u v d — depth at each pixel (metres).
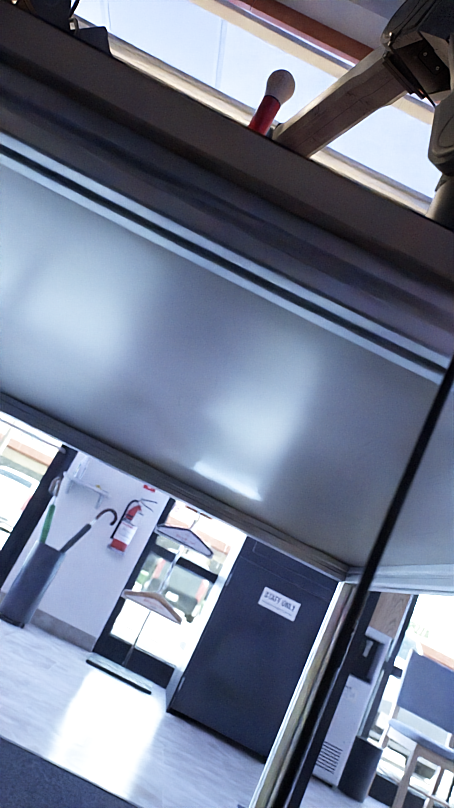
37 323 0.825
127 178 0.365
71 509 4.574
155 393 0.876
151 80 0.368
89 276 0.601
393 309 0.366
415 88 0.708
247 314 0.521
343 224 0.363
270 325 0.520
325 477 0.873
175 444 1.129
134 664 4.435
